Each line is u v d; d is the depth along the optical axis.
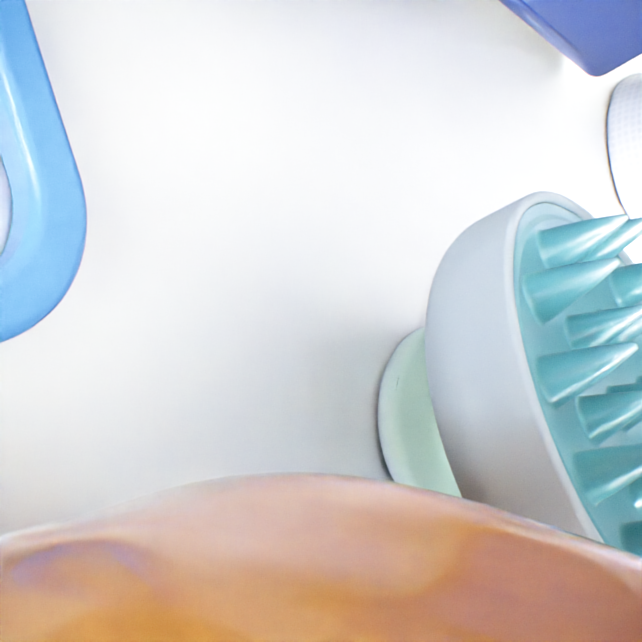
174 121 0.164
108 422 0.149
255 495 0.101
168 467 0.155
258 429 0.169
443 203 0.212
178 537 0.088
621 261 0.199
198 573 0.080
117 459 0.149
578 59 0.243
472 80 0.226
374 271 0.194
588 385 0.148
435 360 0.156
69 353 0.146
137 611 0.077
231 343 0.167
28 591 0.084
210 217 0.167
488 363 0.148
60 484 0.142
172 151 0.163
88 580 0.083
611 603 0.076
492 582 0.080
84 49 0.153
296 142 0.184
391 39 0.207
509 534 0.089
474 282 0.157
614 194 0.266
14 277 0.132
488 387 0.148
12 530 0.136
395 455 0.186
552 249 0.169
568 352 0.150
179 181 0.164
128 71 0.159
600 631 0.072
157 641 0.074
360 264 0.192
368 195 0.196
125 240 0.155
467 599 0.076
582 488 0.147
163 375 0.157
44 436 0.141
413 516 0.093
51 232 0.137
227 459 0.164
